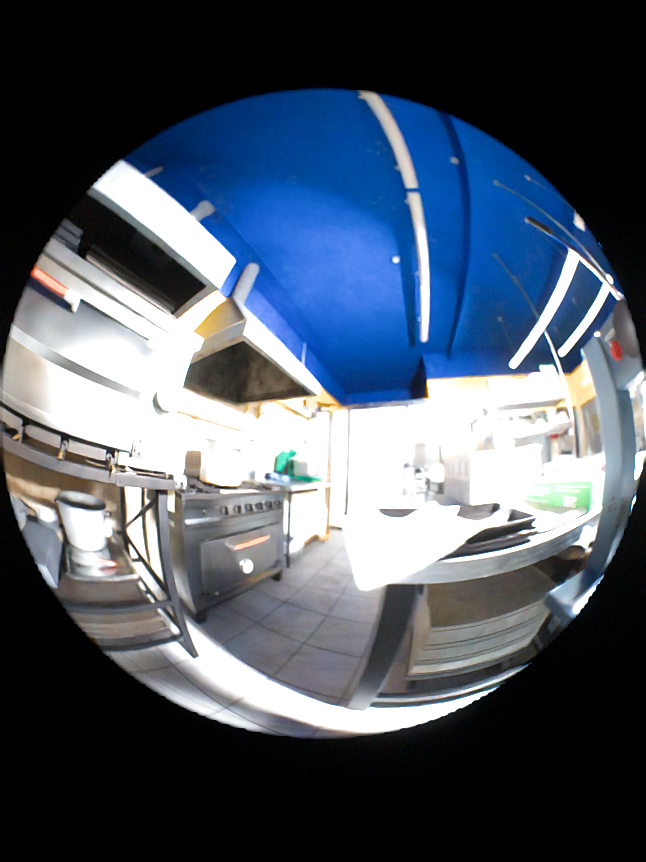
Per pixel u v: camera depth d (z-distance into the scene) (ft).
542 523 0.689
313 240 6.009
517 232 2.695
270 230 5.429
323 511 8.217
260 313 8.717
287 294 9.058
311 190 3.793
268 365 6.684
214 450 4.085
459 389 11.690
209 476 3.916
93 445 0.995
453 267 6.073
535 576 0.893
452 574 0.812
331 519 10.414
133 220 0.711
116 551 1.449
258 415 8.192
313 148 2.042
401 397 19.959
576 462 1.634
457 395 11.664
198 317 5.487
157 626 0.832
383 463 10.202
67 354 0.614
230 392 6.971
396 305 9.276
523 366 9.648
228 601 2.909
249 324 3.238
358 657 1.523
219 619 2.161
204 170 2.042
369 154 2.135
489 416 10.342
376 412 11.123
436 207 3.600
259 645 1.705
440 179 2.349
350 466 10.874
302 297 9.279
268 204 4.250
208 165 1.887
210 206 3.691
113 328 1.133
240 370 7.219
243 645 1.599
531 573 1.019
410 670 0.746
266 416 8.957
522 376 9.594
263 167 2.640
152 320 1.554
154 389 1.711
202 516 2.885
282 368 4.349
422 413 9.976
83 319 0.737
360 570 0.927
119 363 1.233
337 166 2.778
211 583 2.468
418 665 0.748
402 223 4.746
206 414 5.912
